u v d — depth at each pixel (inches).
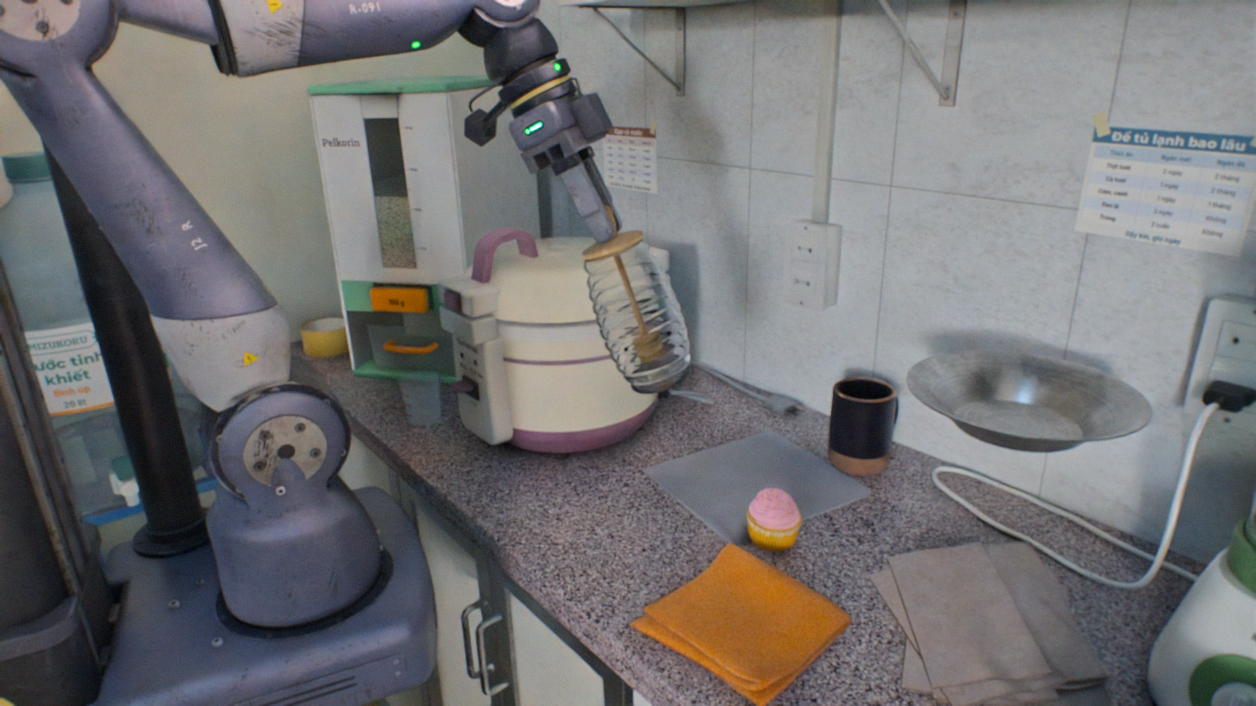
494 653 43.17
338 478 30.82
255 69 23.93
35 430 24.99
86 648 25.78
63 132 21.53
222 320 24.33
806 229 44.37
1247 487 31.95
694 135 51.52
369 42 25.08
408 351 53.14
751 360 52.44
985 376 32.73
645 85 54.02
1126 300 33.78
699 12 48.64
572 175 28.26
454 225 50.06
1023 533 36.14
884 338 43.83
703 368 55.27
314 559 27.40
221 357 24.68
